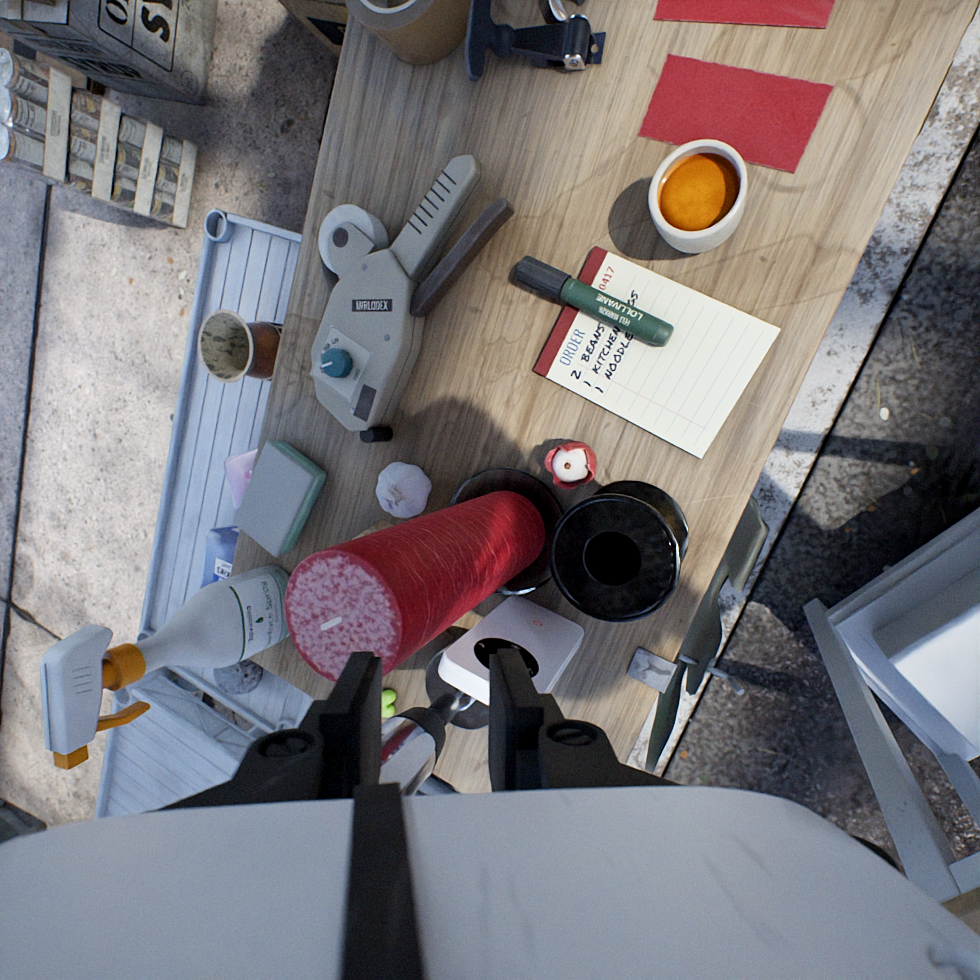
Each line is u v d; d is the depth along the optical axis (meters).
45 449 1.888
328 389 0.501
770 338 0.396
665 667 0.459
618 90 0.417
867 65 0.361
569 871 0.051
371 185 0.501
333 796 0.094
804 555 1.085
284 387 0.566
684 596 0.449
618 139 0.421
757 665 1.144
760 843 0.057
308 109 1.350
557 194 0.443
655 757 0.550
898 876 0.054
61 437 1.849
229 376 0.790
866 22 0.358
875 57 0.359
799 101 0.376
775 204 0.390
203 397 0.974
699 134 0.400
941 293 0.954
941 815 1.059
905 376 0.988
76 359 1.771
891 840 1.097
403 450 0.525
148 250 1.599
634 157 0.419
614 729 0.486
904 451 1.003
